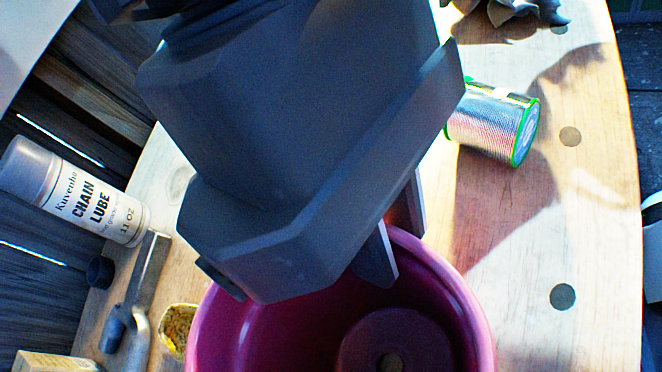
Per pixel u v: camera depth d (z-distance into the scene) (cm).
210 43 6.6
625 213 18.7
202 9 7.3
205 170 9.4
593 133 22.1
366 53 8.7
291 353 20.2
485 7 32.7
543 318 18.8
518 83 27.2
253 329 18.3
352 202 8.9
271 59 6.7
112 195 38.7
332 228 8.5
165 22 63.4
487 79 28.9
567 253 19.8
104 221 37.4
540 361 17.6
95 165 53.6
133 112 59.6
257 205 8.5
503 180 24.5
